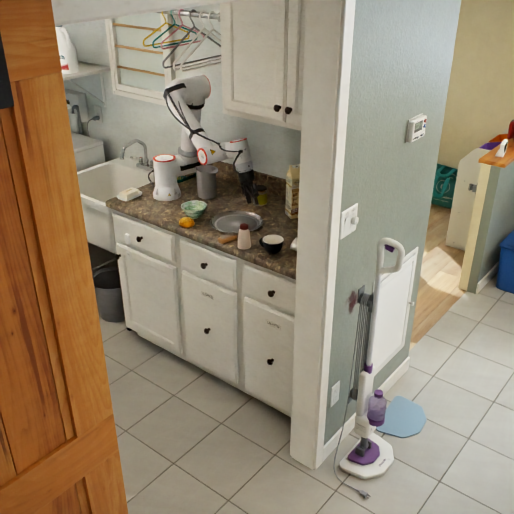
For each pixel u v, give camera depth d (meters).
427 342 3.675
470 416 3.125
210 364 3.225
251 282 2.777
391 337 3.086
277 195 3.301
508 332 3.761
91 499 1.574
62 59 3.578
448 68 2.644
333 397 2.746
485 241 3.958
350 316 2.634
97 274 3.903
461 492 2.712
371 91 2.176
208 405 3.206
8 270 1.188
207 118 3.431
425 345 3.649
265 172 3.314
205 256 2.912
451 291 4.178
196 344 3.235
